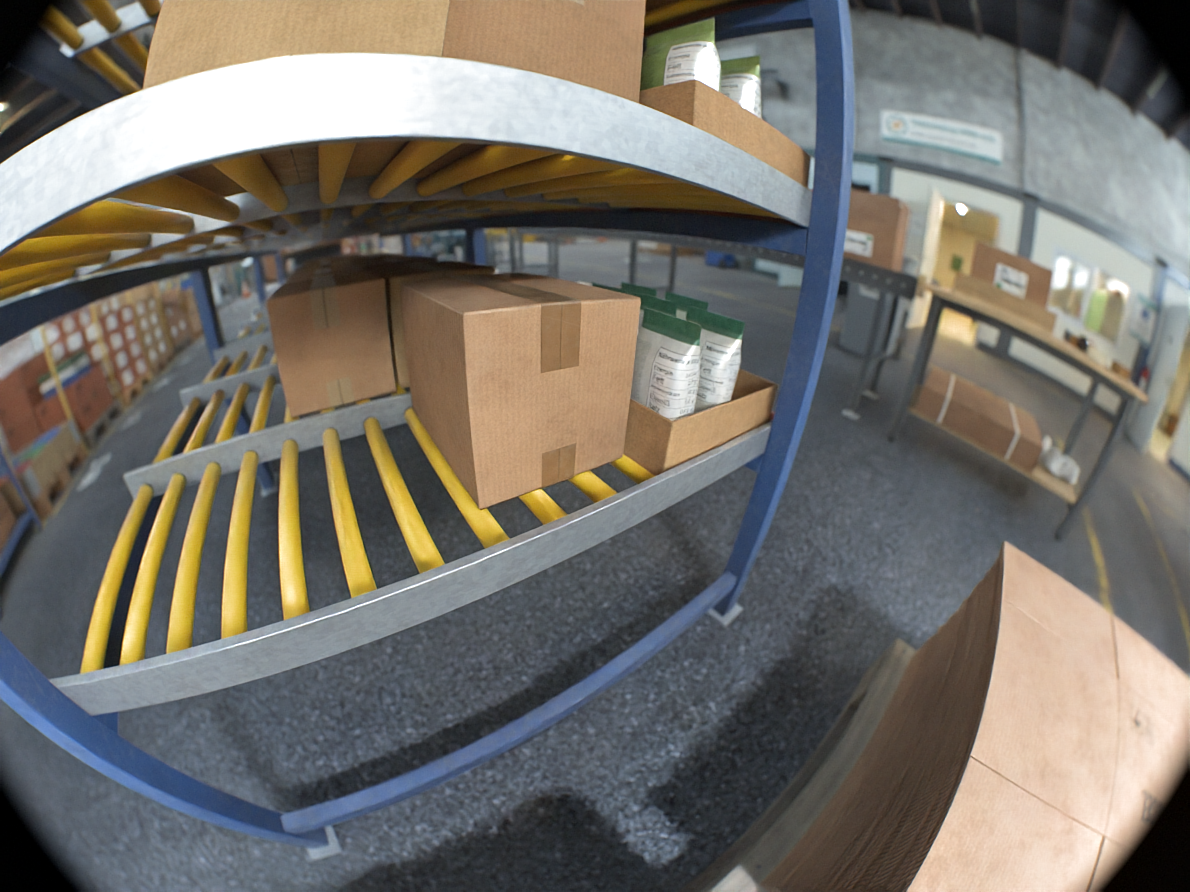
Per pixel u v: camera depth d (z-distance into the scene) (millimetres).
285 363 529
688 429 483
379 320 610
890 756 307
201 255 730
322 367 576
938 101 5021
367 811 348
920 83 5118
